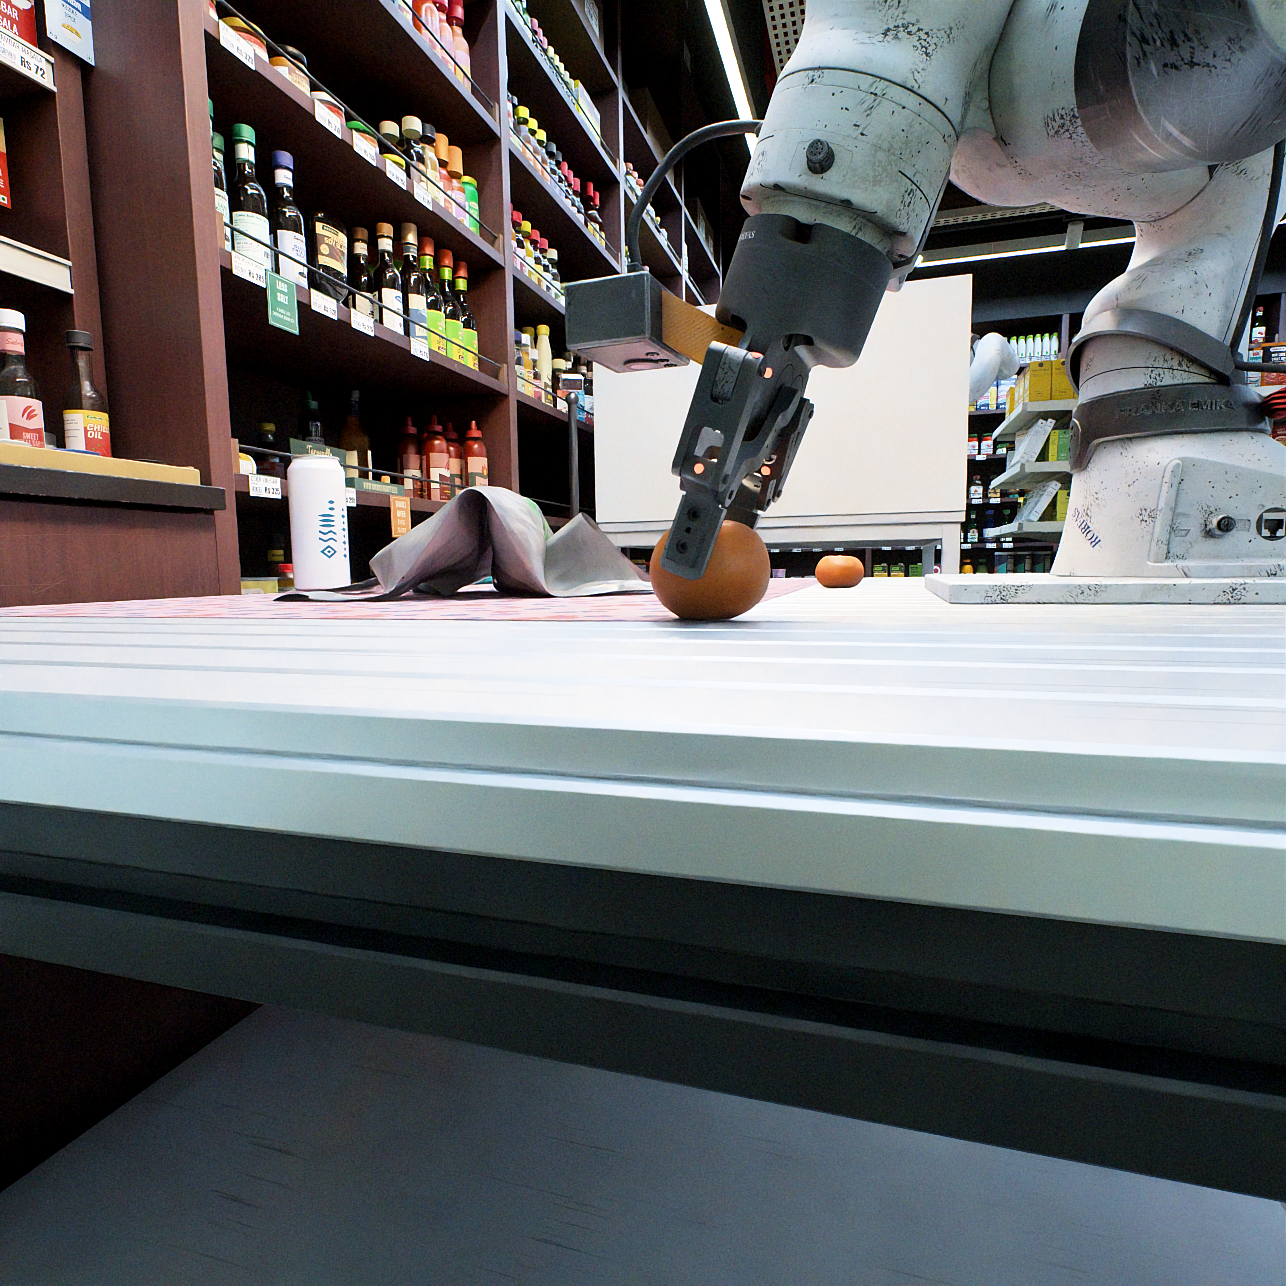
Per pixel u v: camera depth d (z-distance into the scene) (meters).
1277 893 0.117
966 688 0.184
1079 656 0.240
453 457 1.888
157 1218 0.644
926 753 0.134
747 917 0.154
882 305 1.983
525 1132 0.735
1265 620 0.362
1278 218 0.576
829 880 0.138
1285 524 0.556
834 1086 0.152
